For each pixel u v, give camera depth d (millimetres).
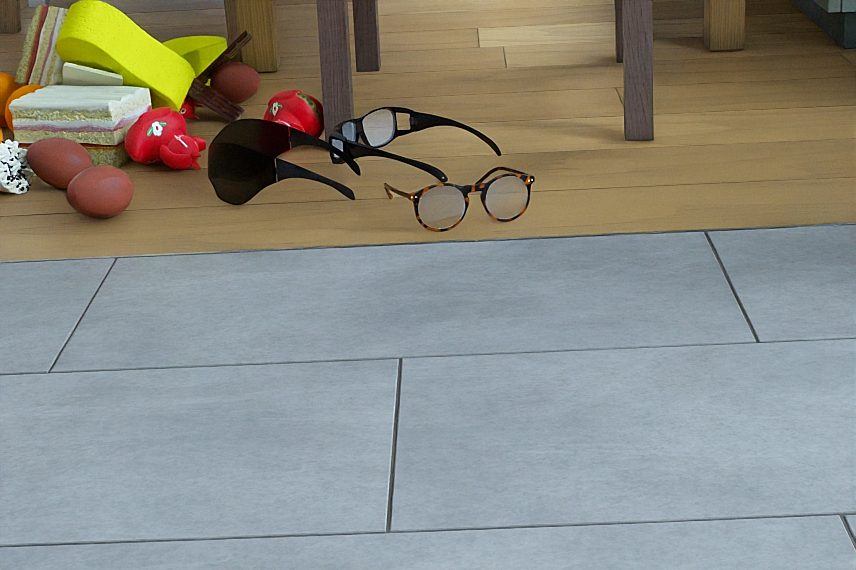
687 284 1465
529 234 1626
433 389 1271
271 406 1257
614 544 1023
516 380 1279
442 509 1081
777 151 1867
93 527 1083
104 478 1152
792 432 1163
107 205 1728
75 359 1372
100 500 1120
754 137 1930
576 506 1075
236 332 1412
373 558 1023
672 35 2529
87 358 1373
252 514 1088
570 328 1378
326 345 1371
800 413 1192
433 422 1213
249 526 1072
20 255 1651
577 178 1806
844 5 2324
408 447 1174
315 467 1151
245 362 1345
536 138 1979
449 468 1138
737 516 1050
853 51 2352
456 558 1018
